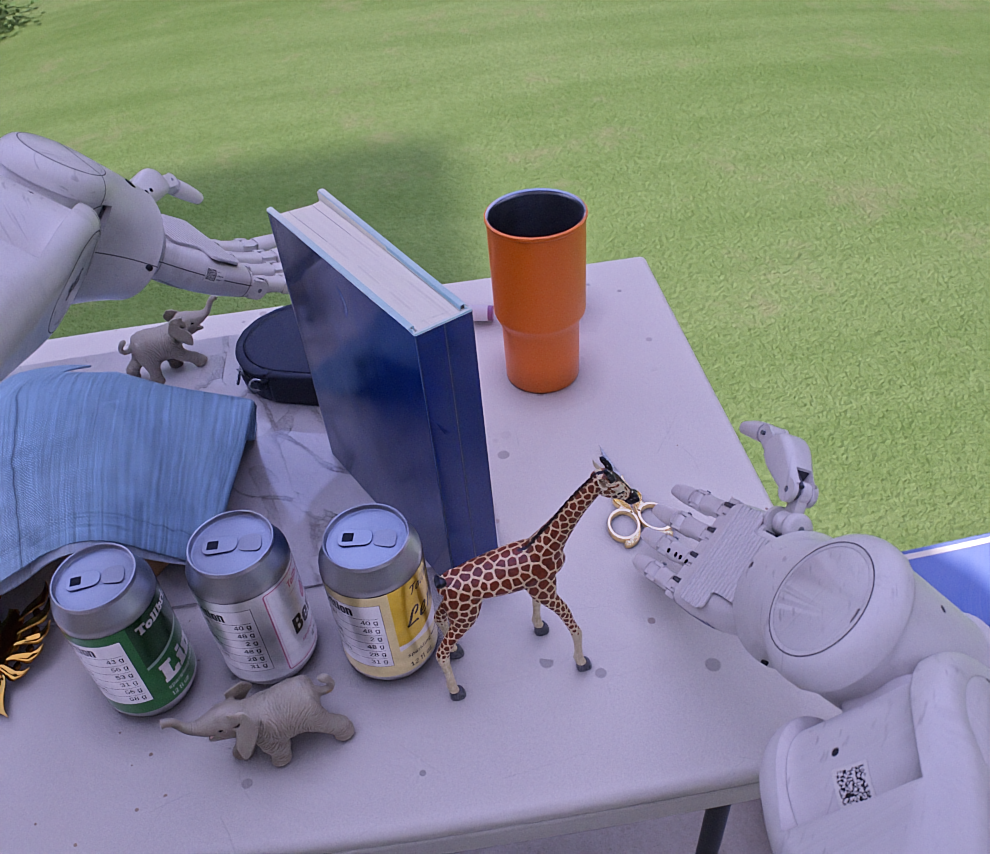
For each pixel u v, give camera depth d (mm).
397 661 589
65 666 641
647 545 687
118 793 562
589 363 863
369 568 534
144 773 573
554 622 640
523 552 545
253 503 751
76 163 535
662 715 579
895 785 327
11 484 631
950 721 316
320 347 673
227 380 884
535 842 1247
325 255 578
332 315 613
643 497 725
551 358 806
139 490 632
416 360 518
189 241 647
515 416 813
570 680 603
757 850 1208
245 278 678
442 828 536
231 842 534
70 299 516
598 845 1236
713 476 736
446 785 554
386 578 540
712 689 590
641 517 702
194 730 535
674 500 720
